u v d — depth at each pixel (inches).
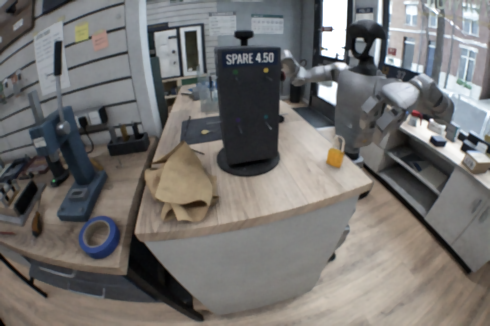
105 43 20.72
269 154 18.34
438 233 39.32
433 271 30.58
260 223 14.11
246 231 14.38
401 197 56.14
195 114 31.50
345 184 16.52
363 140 26.77
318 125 111.95
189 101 37.96
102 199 16.16
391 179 62.07
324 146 22.48
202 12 107.82
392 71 68.20
